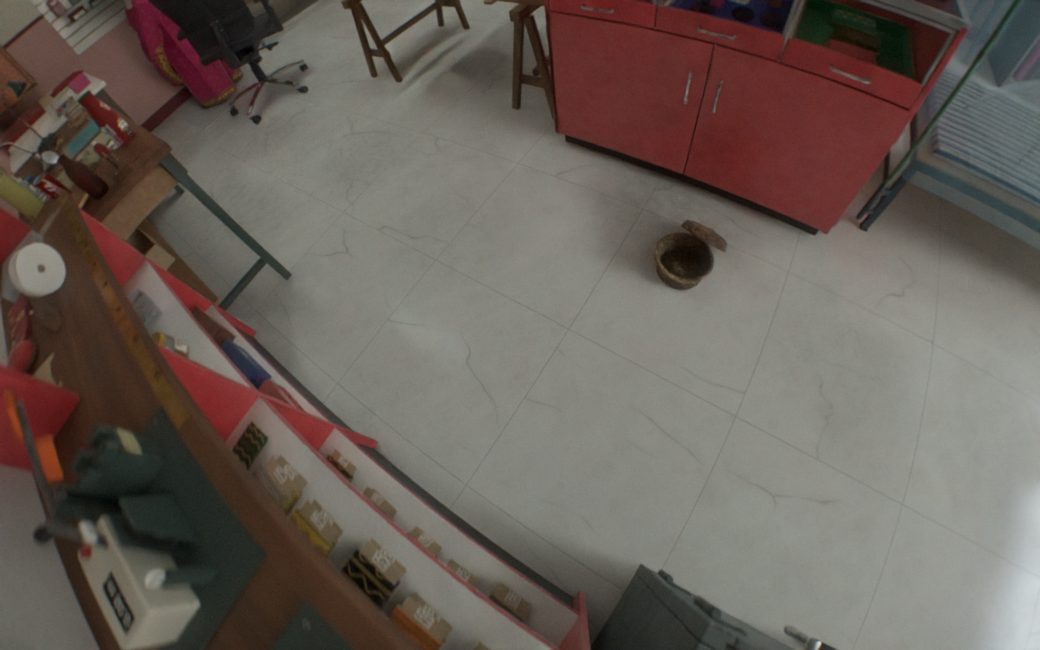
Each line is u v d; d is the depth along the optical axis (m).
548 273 1.472
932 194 1.368
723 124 1.214
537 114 1.930
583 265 1.465
